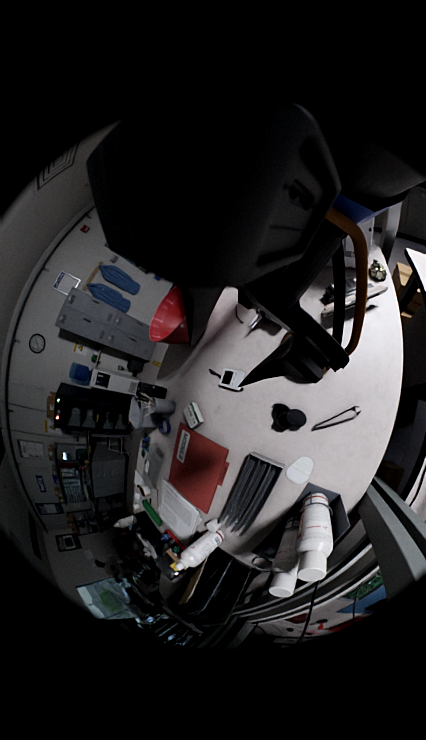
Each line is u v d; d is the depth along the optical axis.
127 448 2.302
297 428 0.300
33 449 0.724
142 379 2.398
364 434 0.211
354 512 0.412
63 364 1.310
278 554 0.120
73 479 1.311
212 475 0.372
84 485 1.511
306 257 0.051
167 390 0.579
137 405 0.569
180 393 0.530
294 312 0.087
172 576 0.211
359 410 0.232
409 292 0.246
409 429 0.385
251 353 0.414
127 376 2.255
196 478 0.397
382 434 0.185
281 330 0.381
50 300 0.851
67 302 0.944
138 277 1.996
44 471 0.806
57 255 0.626
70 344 1.359
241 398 0.396
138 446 2.052
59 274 0.808
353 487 0.183
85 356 1.639
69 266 0.892
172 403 0.519
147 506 0.502
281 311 0.089
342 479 0.206
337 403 0.265
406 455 0.421
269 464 0.305
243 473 0.317
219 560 0.243
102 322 1.488
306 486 0.242
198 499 0.370
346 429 0.238
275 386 0.355
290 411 0.305
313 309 0.341
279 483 0.279
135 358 2.511
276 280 0.063
